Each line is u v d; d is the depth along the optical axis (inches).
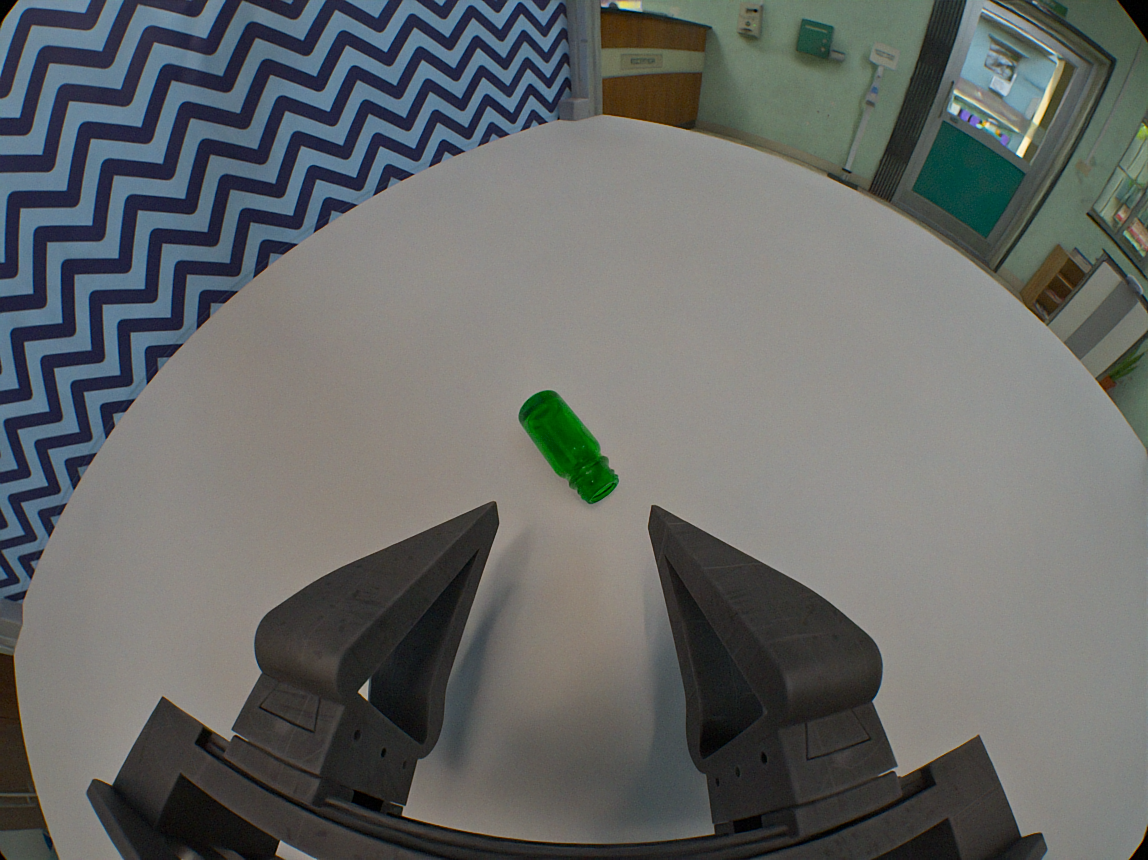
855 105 61.79
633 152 14.04
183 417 7.65
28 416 3.97
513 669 4.55
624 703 4.21
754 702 2.51
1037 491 4.61
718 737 2.41
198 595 4.96
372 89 9.98
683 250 9.21
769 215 10.54
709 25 67.41
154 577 5.08
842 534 5.09
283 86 7.17
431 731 2.57
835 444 5.95
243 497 6.14
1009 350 7.12
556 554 5.39
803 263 8.95
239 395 7.75
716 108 93.73
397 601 2.23
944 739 2.81
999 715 2.56
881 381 6.64
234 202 8.79
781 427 6.22
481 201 11.72
